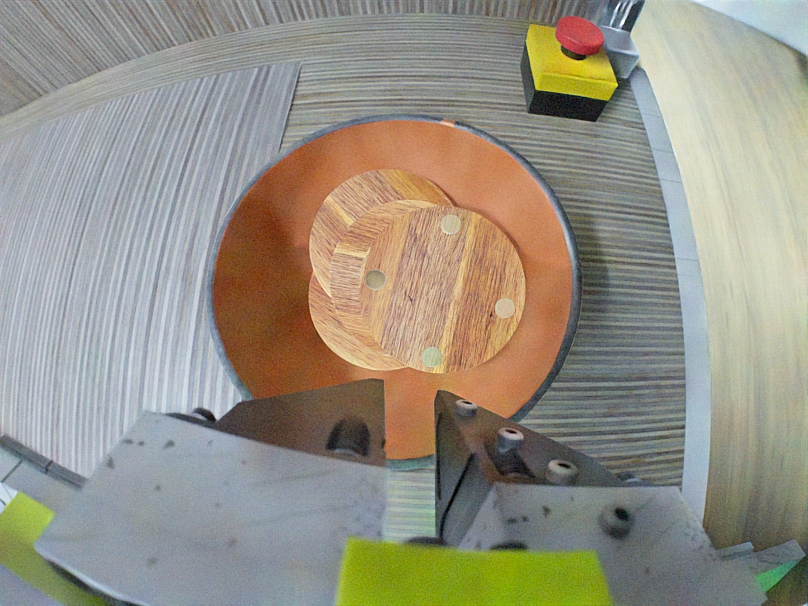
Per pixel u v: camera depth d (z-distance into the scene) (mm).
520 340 218
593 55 254
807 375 863
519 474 64
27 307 294
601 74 249
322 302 247
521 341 217
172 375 268
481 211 245
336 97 319
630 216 277
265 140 310
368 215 233
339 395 95
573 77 250
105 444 258
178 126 325
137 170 317
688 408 243
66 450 258
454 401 111
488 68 318
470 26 334
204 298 280
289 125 315
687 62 1179
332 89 322
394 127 223
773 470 810
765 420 852
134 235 299
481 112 306
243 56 344
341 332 243
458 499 76
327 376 233
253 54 344
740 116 1107
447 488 84
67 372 274
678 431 237
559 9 312
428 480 244
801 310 916
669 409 241
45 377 275
